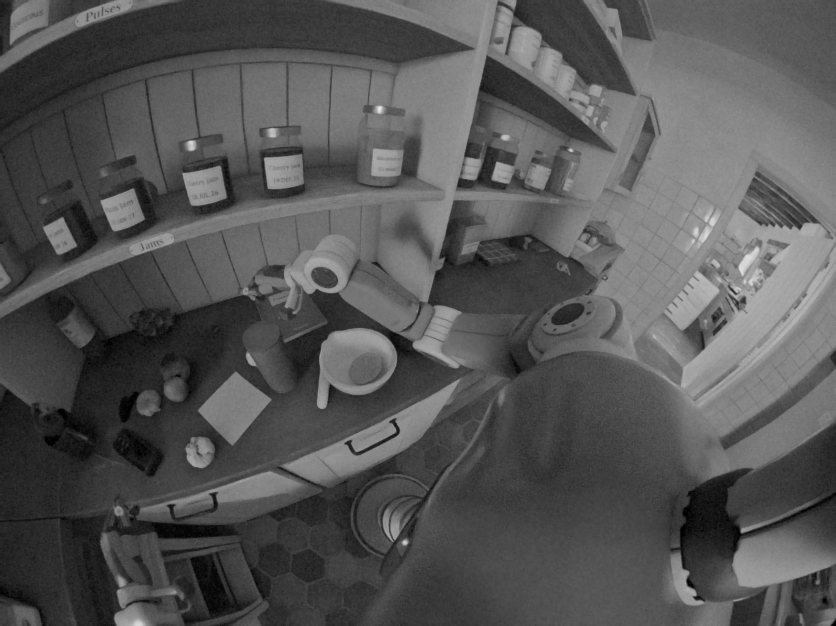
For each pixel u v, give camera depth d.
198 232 0.248
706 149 0.719
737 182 0.608
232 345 0.484
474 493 0.065
